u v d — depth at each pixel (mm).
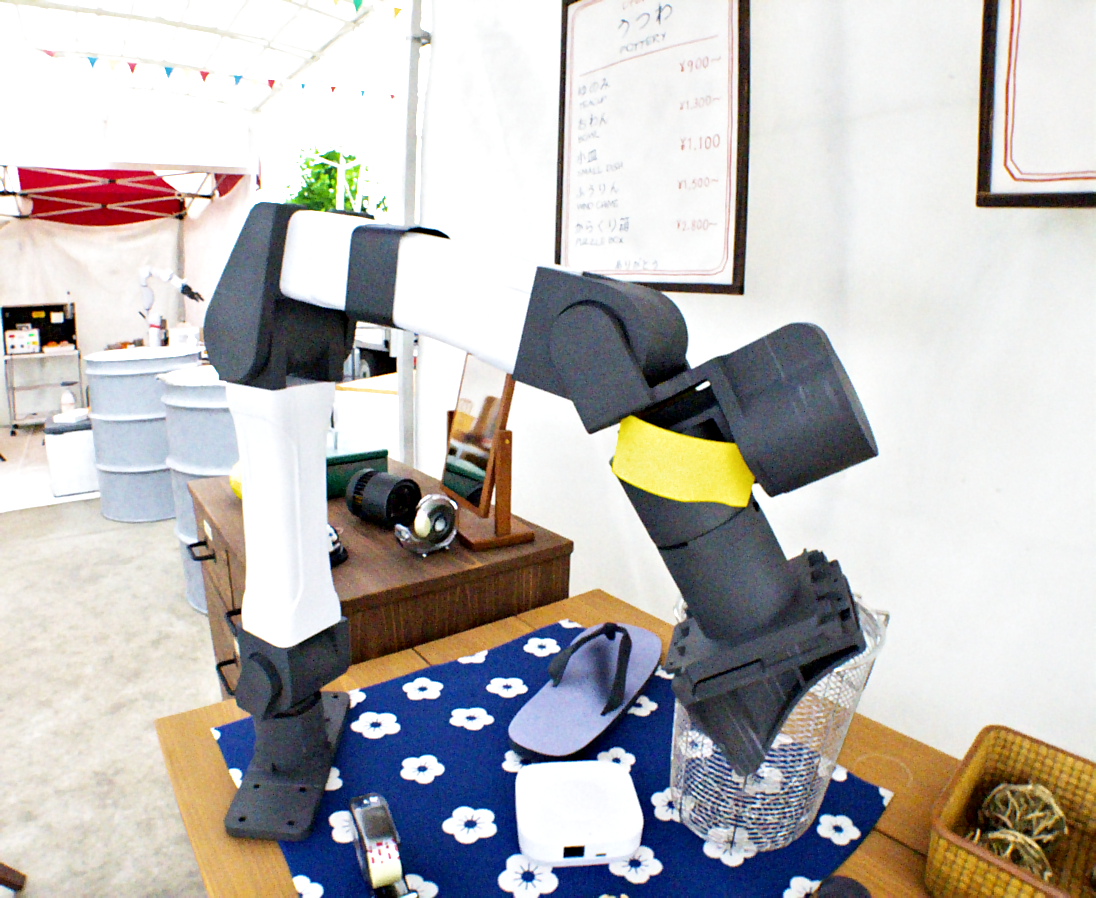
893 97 630
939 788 507
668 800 516
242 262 390
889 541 718
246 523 468
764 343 278
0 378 5216
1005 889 348
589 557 1166
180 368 3151
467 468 967
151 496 3144
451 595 845
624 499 1058
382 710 632
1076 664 555
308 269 383
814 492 825
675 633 364
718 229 757
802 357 272
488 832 477
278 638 462
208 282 5117
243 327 399
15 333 4878
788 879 424
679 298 927
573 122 925
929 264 675
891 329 719
